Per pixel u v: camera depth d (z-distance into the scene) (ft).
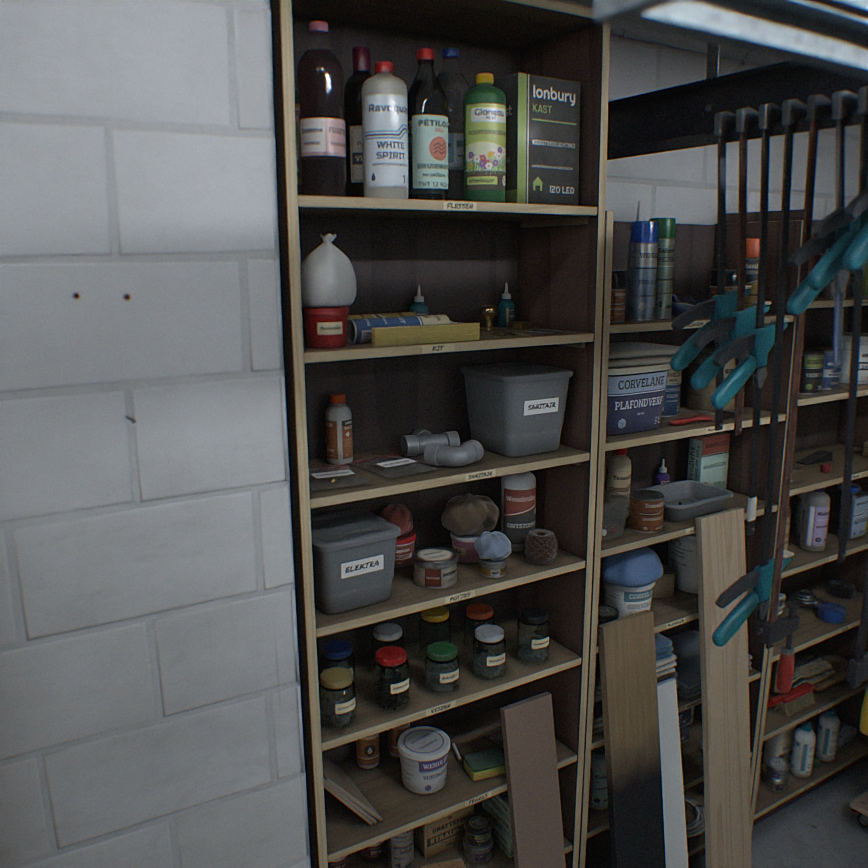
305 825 5.206
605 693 6.347
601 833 7.877
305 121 4.708
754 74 4.965
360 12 5.091
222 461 4.472
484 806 6.788
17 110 3.640
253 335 4.432
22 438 3.915
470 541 6.004
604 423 5.936
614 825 6.428
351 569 5.159
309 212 4.970
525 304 6.388
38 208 3.764
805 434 8.858
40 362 3.895
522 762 6.118
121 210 3.960
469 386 6.019
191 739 4.675
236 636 4.709
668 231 6.303
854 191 8.625
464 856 6.541
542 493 6.486
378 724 5.384
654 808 6.651
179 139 4.041
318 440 5.788
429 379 6.180
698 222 7.445
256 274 4.378
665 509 6.836
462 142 5.336
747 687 7.075
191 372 4.296
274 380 4.546
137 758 4.520
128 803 4.538
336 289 4.701
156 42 3.898
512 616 7.027
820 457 8.287
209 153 4.132
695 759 7.719
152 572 4.377
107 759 4.428
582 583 6.176
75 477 4.079
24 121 3.668
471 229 6.130
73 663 4.240
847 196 8.583
